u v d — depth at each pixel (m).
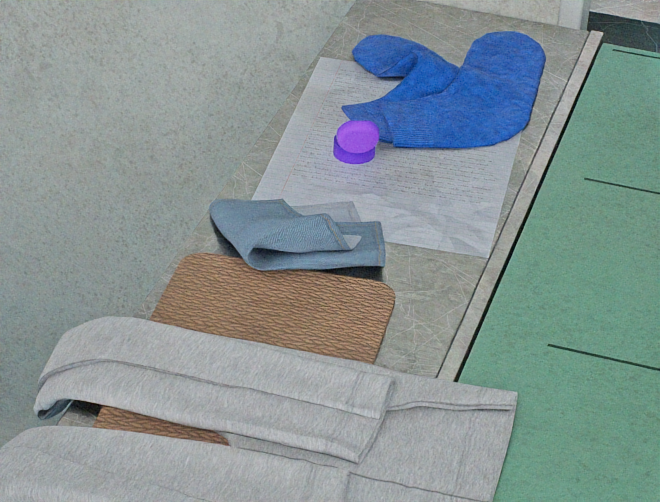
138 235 2.153
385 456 1.257
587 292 1.440
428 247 1.483
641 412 1.318
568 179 1.580
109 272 2.200
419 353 1.365
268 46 1.950
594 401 1.326
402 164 1.588
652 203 1.553
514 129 1.636
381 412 1.277
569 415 1.311
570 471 1.261
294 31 1.930
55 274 2.229
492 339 1.383
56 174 2.141
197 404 1.277
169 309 1.391
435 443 1.271
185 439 1.246
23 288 2.259
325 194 1.542
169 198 2.108
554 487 1.246
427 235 1.497
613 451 1.280
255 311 1.393
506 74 1.720
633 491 1.246
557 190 1.564
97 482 1.195
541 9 1.824
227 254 1.463
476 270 1.459
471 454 1.264
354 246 1.457
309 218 1.434
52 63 2.053
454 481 1.240
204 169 2.068
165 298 1.402
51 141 2.116
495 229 1.509
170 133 2.055
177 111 2.035
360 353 1.355
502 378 1.344
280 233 1.424
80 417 1.287
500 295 1.431
